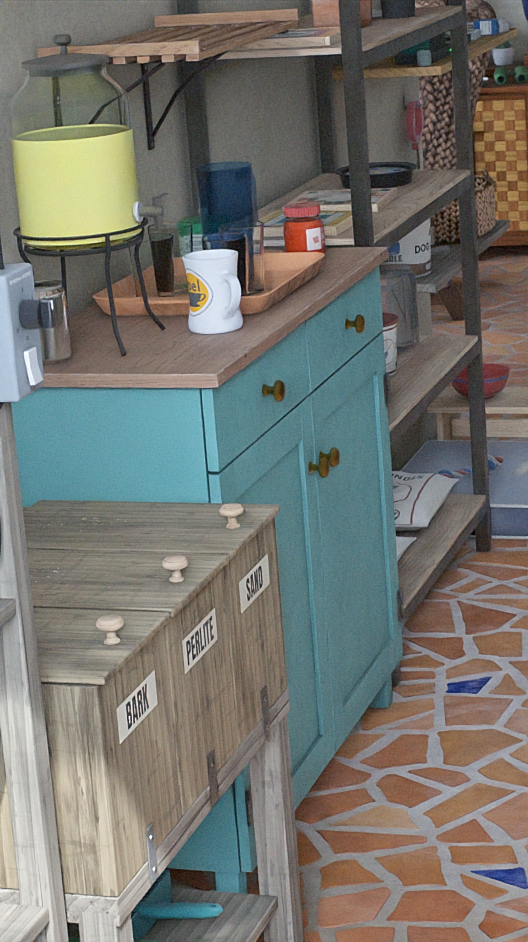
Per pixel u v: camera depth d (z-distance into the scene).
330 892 3.677
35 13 3.690
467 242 5.124
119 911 2.731
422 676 4.573
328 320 3.908
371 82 5.618
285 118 4.961
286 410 3.688
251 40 3.852
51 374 3.399
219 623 3.062
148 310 3.609
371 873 3.729
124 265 4.074
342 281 3.934
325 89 5.125
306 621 3.838
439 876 3.700
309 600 3.853
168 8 4.267
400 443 5.938
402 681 4.557
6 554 2.534
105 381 3.375
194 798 2.978
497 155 8.745
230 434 3.425
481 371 5.210
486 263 8.770
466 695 4.459
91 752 2.680
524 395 6.076
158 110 4.225
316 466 3.808
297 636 3.790
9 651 2.568
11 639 2.563
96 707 2.661
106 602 2.907
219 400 3.375
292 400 3.719
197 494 3.397
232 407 3.432
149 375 3.350
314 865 3.777
